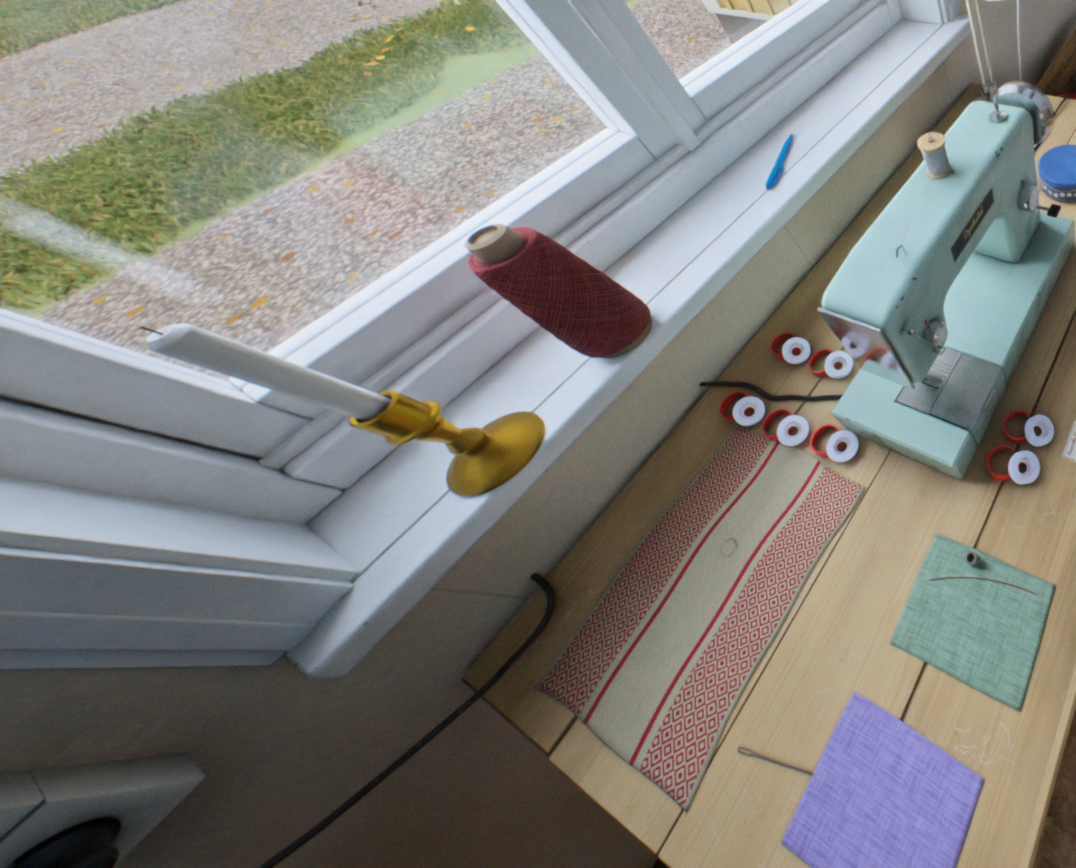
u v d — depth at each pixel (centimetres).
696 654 50.3
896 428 57.5
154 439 38.5
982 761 43.9
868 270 45.5
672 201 68.8
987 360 62.3
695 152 70.7
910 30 100.2
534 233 45.6
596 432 58.0
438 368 50.9
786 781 44.0
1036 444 60.6
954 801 42.4
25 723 30.5
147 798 33.3
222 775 38.4
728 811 43.1
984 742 44.7
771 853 41.4
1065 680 47.0
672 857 41.6
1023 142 60.5
